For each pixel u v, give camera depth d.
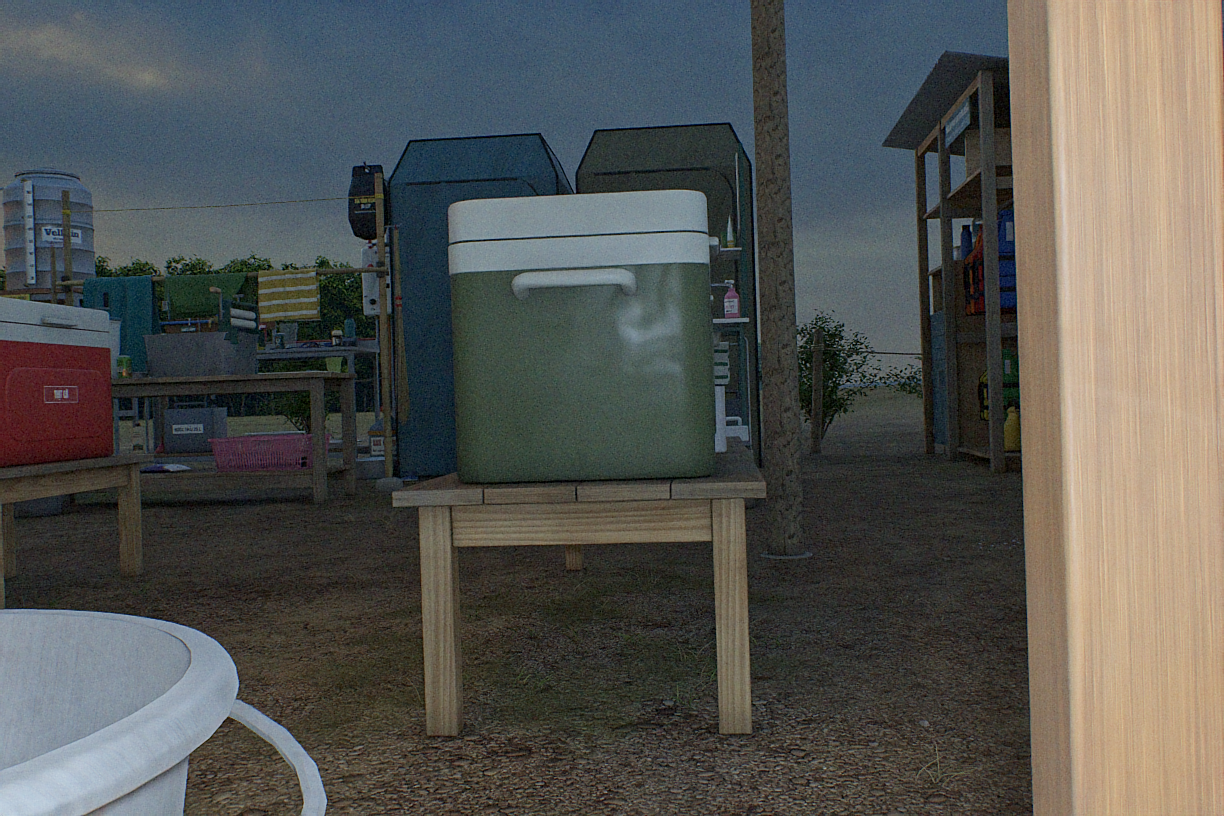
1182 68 0.304
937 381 7.720
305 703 1.811
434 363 7.231
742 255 5.484
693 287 1.620
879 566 3.002
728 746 1.518
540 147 7.240
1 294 7.805
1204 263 0.304
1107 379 0.306
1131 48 0.305
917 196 7.912
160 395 5.581
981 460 7.036
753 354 7.056
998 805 1.271
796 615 2.386
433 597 1.606
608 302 1.624
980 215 7.055
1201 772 0.305
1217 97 0.303
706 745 1.525
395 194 7.250
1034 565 0.340
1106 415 0.306
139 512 3.309
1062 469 0.310
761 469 6.902
